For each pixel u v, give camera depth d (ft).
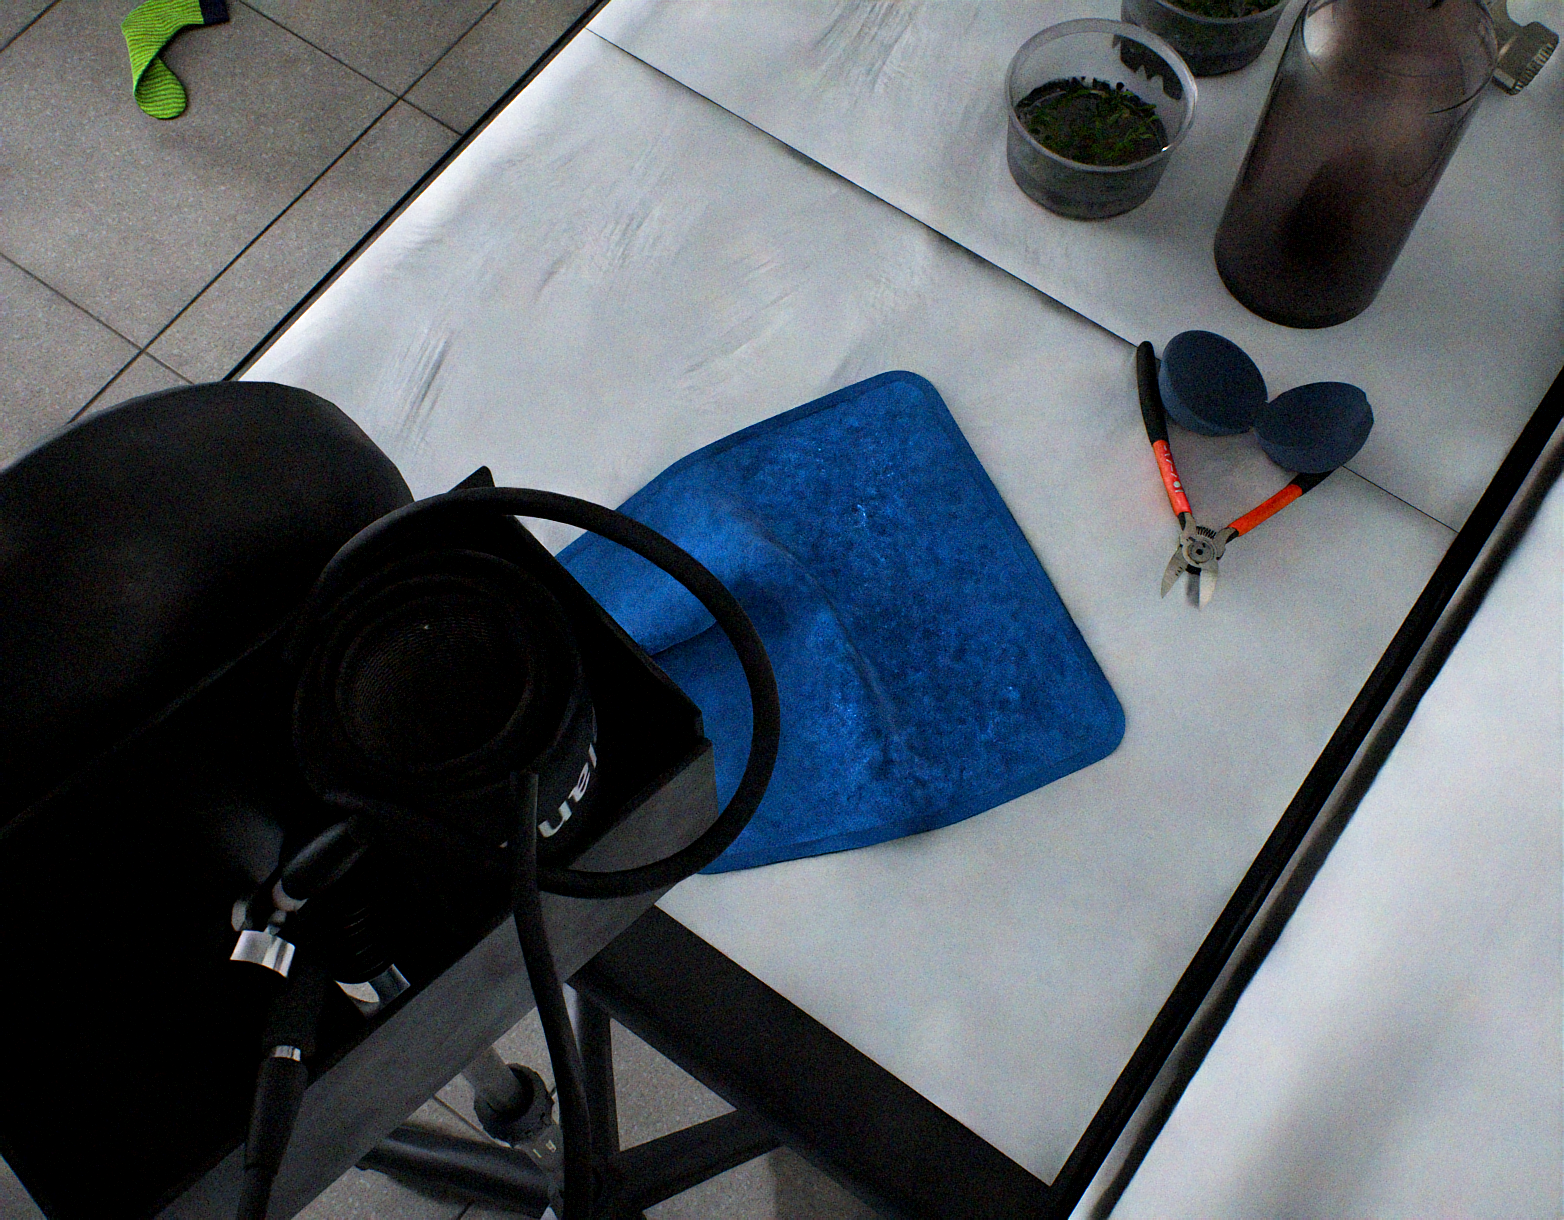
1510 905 1.291
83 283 6.063
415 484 2.947
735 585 2.800
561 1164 3.755
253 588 1.351
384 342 3.058
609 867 1.442
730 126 3.253
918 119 3.264
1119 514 2.936
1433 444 2.995
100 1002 1.569
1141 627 2.854
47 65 6.444
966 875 2.685
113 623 1.291
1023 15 3.366
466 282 3.110
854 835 2.701
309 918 1.369
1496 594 2.766
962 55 3.325
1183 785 2.746
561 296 3.100
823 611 2.775
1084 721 2.781
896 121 3.261
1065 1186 2.526
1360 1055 1.479
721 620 1.268
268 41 6.498
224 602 1.336
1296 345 3.073
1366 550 2.913
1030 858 2.696
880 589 2.870
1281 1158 1.529
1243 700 2.804
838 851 2.695
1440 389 3.039
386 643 1.318
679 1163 4.530
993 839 2.708
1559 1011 1.001
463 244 3.142
